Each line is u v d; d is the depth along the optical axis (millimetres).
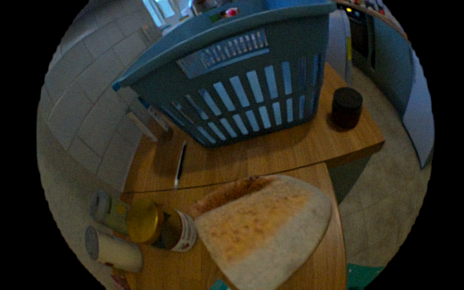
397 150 862
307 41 161
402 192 656
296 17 131
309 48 169
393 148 894
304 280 135
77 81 252
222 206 120
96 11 249
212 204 125
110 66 376
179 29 456
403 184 684
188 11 1245
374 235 620
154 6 878
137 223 167
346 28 790
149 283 177
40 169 99
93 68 307
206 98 459
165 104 225
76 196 214
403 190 658
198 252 208
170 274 189
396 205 637
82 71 267
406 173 709
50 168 150
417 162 665
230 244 72
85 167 260
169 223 256
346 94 233
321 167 230
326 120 278
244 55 569
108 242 169
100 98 338
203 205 124
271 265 59
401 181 710
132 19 466
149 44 588
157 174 344
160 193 307
